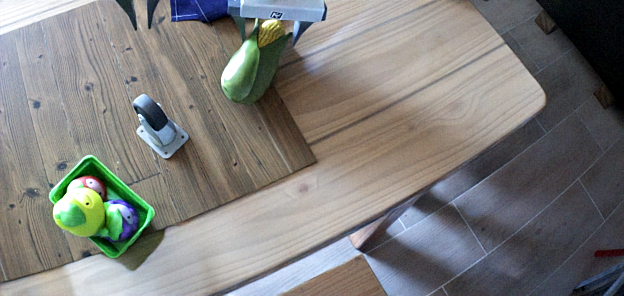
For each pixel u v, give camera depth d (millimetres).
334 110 668
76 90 675
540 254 1183
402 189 596
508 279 1146
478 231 1251
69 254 529
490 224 1261
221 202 583
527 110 665
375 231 1065
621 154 1366
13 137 623
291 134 643
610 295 758
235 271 530
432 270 1186
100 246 495
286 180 605
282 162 618
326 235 560
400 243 1241
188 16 760
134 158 615
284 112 663
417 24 763
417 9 782
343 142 638
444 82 697
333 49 732
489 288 1136
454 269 1183
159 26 749
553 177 1341
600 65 1481
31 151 612
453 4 790
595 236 1190
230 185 597
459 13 778
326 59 720
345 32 751
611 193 1278
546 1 1663
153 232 555
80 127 639
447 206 1305
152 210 525
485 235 1241
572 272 1125
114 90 677
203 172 607
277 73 704
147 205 529
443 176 608
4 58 703
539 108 667
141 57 713
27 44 721
